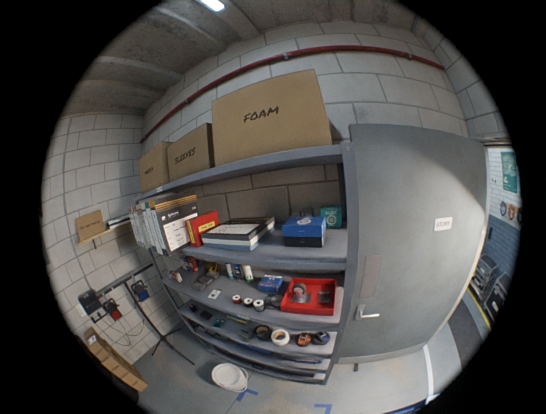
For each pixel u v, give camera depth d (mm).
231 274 1005
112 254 955
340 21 414
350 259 425
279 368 861
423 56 286
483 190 302
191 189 1162
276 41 638
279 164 519
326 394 633
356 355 880
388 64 474
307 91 387
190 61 774
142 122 1271
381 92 577
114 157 978
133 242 1286
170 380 594
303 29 542
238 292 859
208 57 808
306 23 506
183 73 911
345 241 577
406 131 476
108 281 804
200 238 716
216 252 629
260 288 861
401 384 373
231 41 684
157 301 1430
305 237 577
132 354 610
